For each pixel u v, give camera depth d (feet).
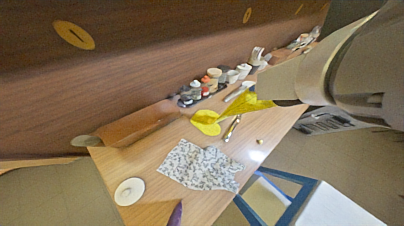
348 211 0.984
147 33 0.670
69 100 0.701
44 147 0.891
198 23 0.825
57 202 2.590
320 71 0.169
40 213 2.459
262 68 1.915
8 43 0.413
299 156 3.483
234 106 0.631
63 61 0.542
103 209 2.531
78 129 0.923
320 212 0.975
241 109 0.623
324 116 3.141
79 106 0.772
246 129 1.118
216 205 0.717
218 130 1.079
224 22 0.971
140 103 1.143
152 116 0.960
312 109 3.411
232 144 1.005
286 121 1.203
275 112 1.289
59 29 0.456
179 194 0.750
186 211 0.693
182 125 1.130
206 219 0.672
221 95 1.470
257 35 1.510
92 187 2.801
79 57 0.567
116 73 0.747
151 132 1.045
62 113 0.739
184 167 0.825
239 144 1.007
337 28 0.175
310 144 3.772
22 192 2.696
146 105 1.233
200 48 1.044
